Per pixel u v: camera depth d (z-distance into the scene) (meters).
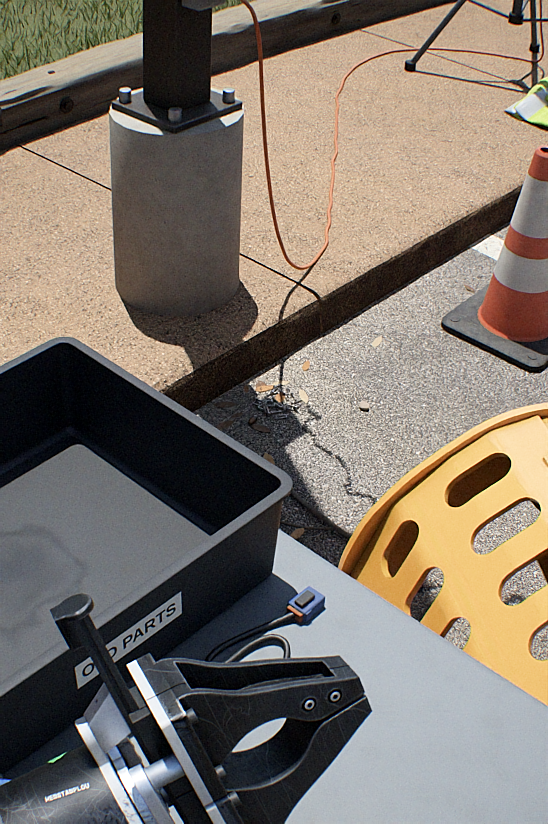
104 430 0.972
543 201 2.272
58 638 0.816
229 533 0.778
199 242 2.221
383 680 0.804
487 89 3.454
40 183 2.789
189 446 0.890
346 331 2.479
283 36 3.612
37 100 2.968
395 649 0.828
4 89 2.960
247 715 0.389
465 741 0.762
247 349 2.289
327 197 2.775
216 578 0.808
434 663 0.818
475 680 0.806
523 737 0.765
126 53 3.200
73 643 0.364
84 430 0.996
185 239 2.205
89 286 2.402
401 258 2.599
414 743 0.760
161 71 2.066
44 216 2.648
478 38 3.875
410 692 0.796
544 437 1.419
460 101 3.351
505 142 3.118
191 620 0.812
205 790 0.379
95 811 0.369
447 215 2.733
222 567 0.807
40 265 2.466
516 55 3.754
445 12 4.111
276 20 3.549
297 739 0.414
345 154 2.985
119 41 3.281
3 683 0.664
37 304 2.339
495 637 1.269
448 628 1.339
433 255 2.701
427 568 1.391
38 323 2.283
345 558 1.528
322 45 3.701
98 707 0.376
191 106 2.120
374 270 2.535
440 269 2.713
